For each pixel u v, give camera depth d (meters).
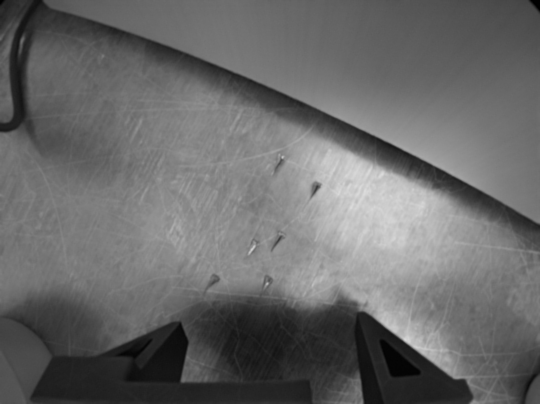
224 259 0.174
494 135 0.104
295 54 0.120
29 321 0.181
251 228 0.174
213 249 0.175
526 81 0.074
